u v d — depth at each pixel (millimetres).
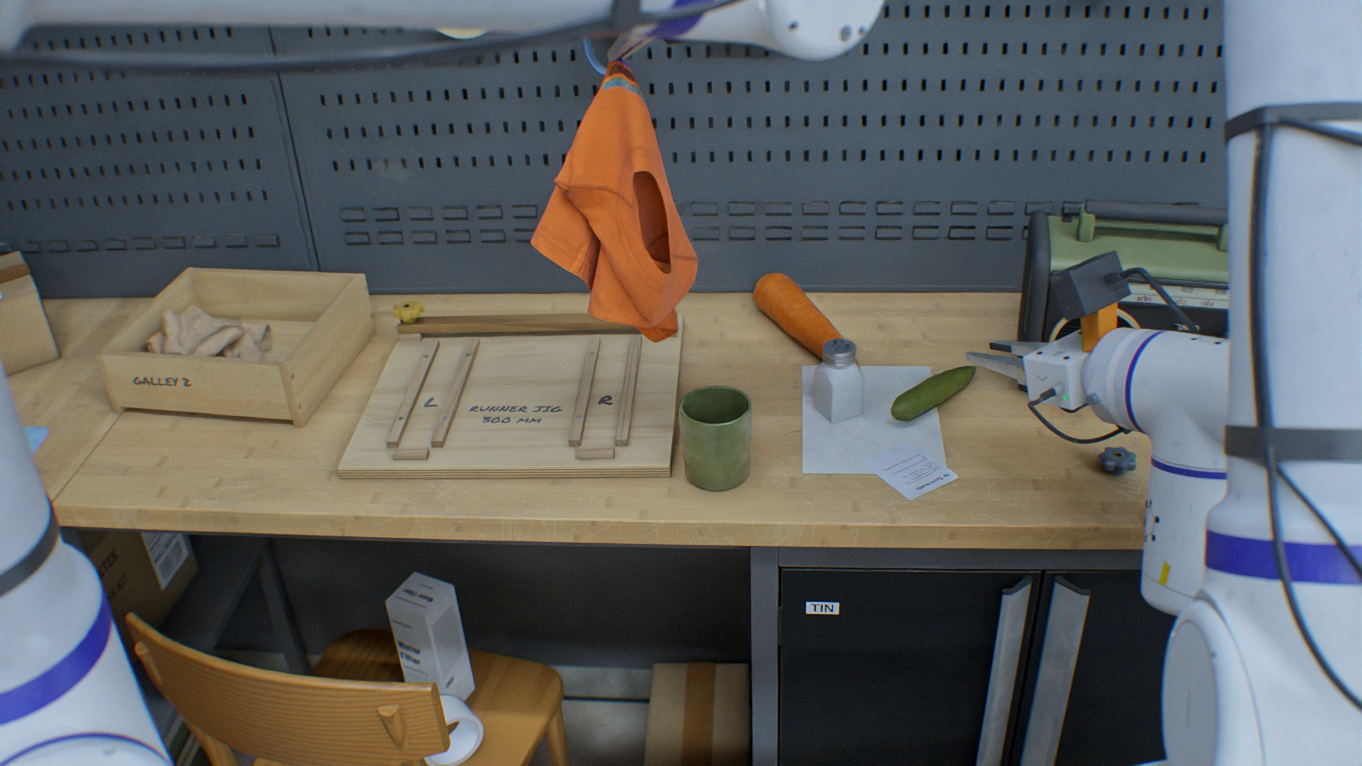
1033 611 1394
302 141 1728
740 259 1762
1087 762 1525
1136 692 1449
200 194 1880
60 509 1446
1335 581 738
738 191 1705
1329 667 707
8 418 709
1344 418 750
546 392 1561
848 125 1635
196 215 1811
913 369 1588
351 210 1871
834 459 1432
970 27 1544
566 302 1800
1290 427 764
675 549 2155
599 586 2221
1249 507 791
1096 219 1511
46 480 1488
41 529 744
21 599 730
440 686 1737
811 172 1678
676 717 2036
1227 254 1412
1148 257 1415
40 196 1818
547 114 1670
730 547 1421
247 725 1390
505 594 2256
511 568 2219
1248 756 744
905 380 1567
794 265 1759
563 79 1641
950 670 1457
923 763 1553
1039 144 1620
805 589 1408
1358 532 735
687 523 1354
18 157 1784
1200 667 801
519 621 2291
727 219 1730
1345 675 735
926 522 1325
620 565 2188
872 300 1752
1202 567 1039
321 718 1352
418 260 1816
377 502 1414
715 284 1789
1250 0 792
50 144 1856
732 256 1761
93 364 1732
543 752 2292
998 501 1348
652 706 2061
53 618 755
